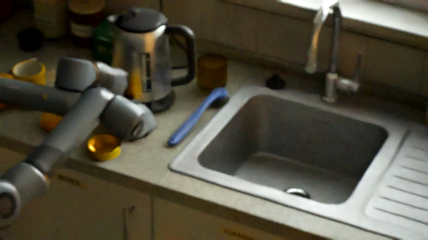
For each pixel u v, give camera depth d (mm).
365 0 2637
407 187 2338
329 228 2220
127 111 2133
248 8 2722
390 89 2622
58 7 2891
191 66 2571
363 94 2661
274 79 2685
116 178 2419
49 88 2284
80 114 2111
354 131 2589
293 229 2229
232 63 2803
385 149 2452
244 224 2292
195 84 2717
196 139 2503
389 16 2563
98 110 2129
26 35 2862
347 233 2204
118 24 2583
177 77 2610
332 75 2590
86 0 2844
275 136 2714
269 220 2251
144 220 2474
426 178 2364
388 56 2583
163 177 2386
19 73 2649
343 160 2642
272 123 2701
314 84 2699
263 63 2778
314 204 2286
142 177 2388
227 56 2825
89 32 2860
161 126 2559
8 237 2765
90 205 2542
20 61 2837
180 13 2840
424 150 2456
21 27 2999
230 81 2726
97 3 2860
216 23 2797
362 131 2577
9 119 2600
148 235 2493
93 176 2453
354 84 2582
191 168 2408
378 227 2213
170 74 2605
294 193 2602
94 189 2507
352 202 2288
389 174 2381
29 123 2583
